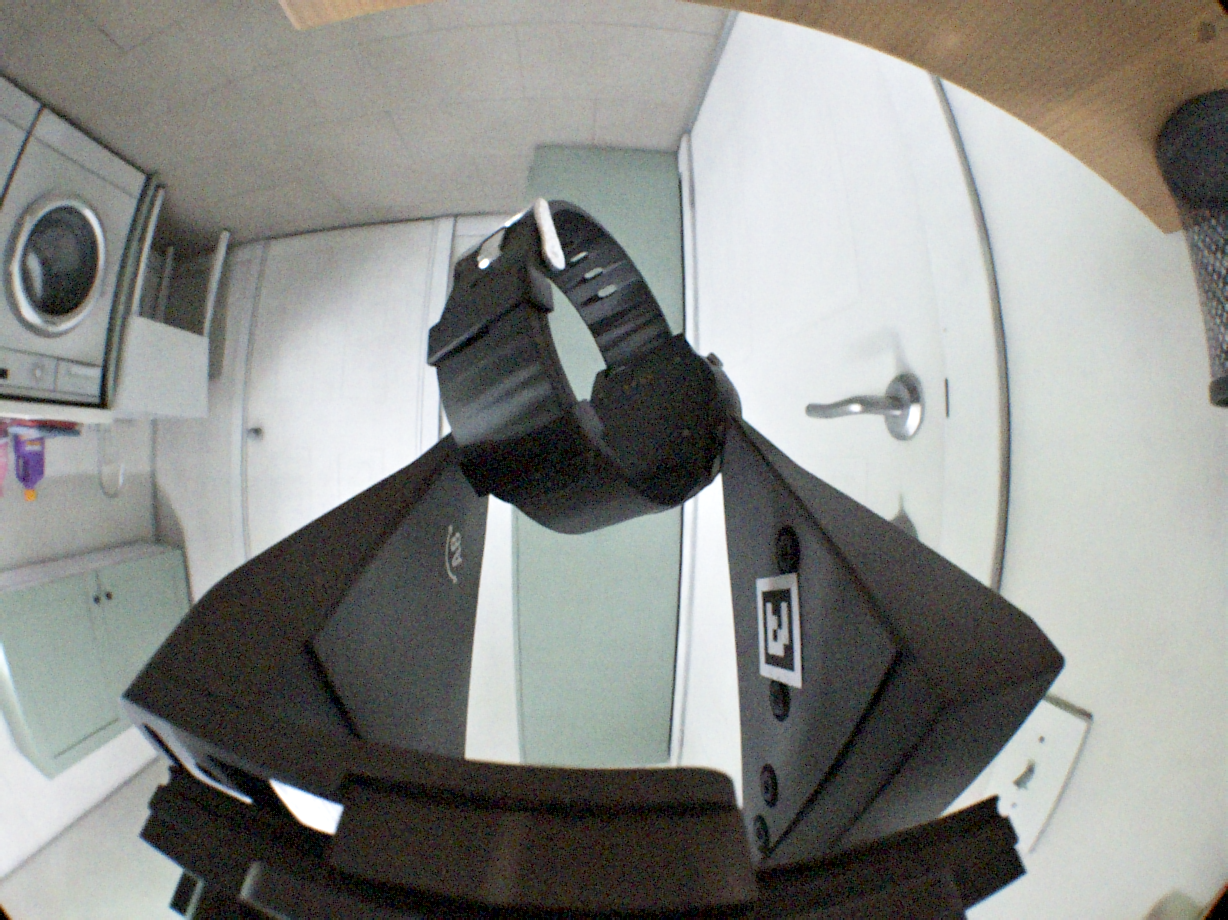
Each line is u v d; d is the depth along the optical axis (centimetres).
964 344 30.8
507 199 171.8
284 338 178.0
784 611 6.7
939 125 28.3
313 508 179.2
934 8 6.7
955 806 25.6
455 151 135.0
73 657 85.6
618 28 83.0
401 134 121.0
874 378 47.3
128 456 153.4
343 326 179.9
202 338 152.3
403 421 182.1
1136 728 11.8
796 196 62.2
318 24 8.1
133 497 156.5
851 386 52.3
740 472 9.0
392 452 181.7
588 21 80.7
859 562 5.2
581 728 136.3
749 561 8.4
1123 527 16.6
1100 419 18.8
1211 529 9.7
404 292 182.0
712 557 109.0
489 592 185.0
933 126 29.2
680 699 125.8
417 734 6.1
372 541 5.5
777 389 74.8
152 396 123.1
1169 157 5.7
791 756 5.9
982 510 28.9
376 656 5.2
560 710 135.9
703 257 119.0
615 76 101.5
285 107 93.7
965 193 27.7
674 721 130.5
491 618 184.9
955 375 32.2
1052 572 22.4
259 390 177.3
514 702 185.3
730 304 97.0
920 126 30.9
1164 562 13.0
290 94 88.9
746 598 8.5
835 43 42.9
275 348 177.8
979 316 28.7
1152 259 12.8
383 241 181.2
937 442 36.9
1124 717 13.0
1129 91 5.1
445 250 181.9
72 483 114.6
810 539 6.0
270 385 177.7
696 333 126.2
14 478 79.5
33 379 64.5
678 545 138.3
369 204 163.8
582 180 136.7
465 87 102.8
